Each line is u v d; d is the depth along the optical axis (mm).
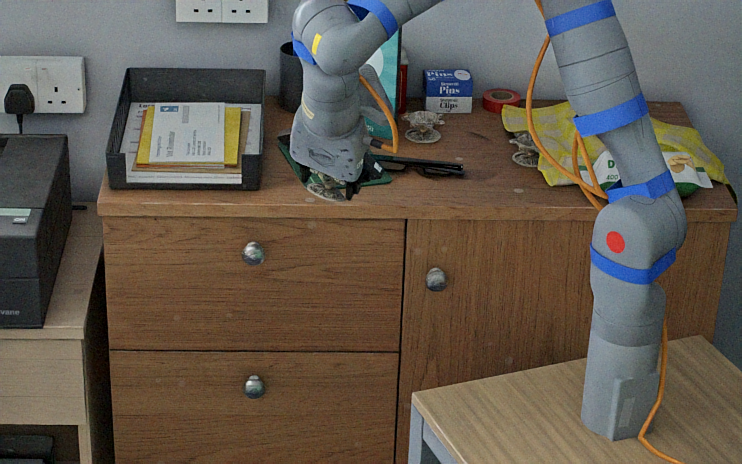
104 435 2671
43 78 2570
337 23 1891
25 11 2560
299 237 2321
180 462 2493
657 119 2610
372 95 2021
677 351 2298
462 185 2363
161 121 2482
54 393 2412
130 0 2561
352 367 2427
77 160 2685
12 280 2302
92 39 2588
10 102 2566
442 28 2608
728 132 2717
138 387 2426
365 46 1898
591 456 2060
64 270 2502
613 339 2036
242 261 2335
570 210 2314
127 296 2353
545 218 2318
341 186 2339
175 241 2315
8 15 2562
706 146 2727
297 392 2443
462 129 2545
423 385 2448
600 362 2062
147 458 2487
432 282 2329
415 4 1911
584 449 2073
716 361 2277
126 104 2534
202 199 2292
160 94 2590
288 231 2316
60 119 2650
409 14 1917
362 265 2347
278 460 2500
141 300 2357
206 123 2481
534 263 2359
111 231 2303
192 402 2443
